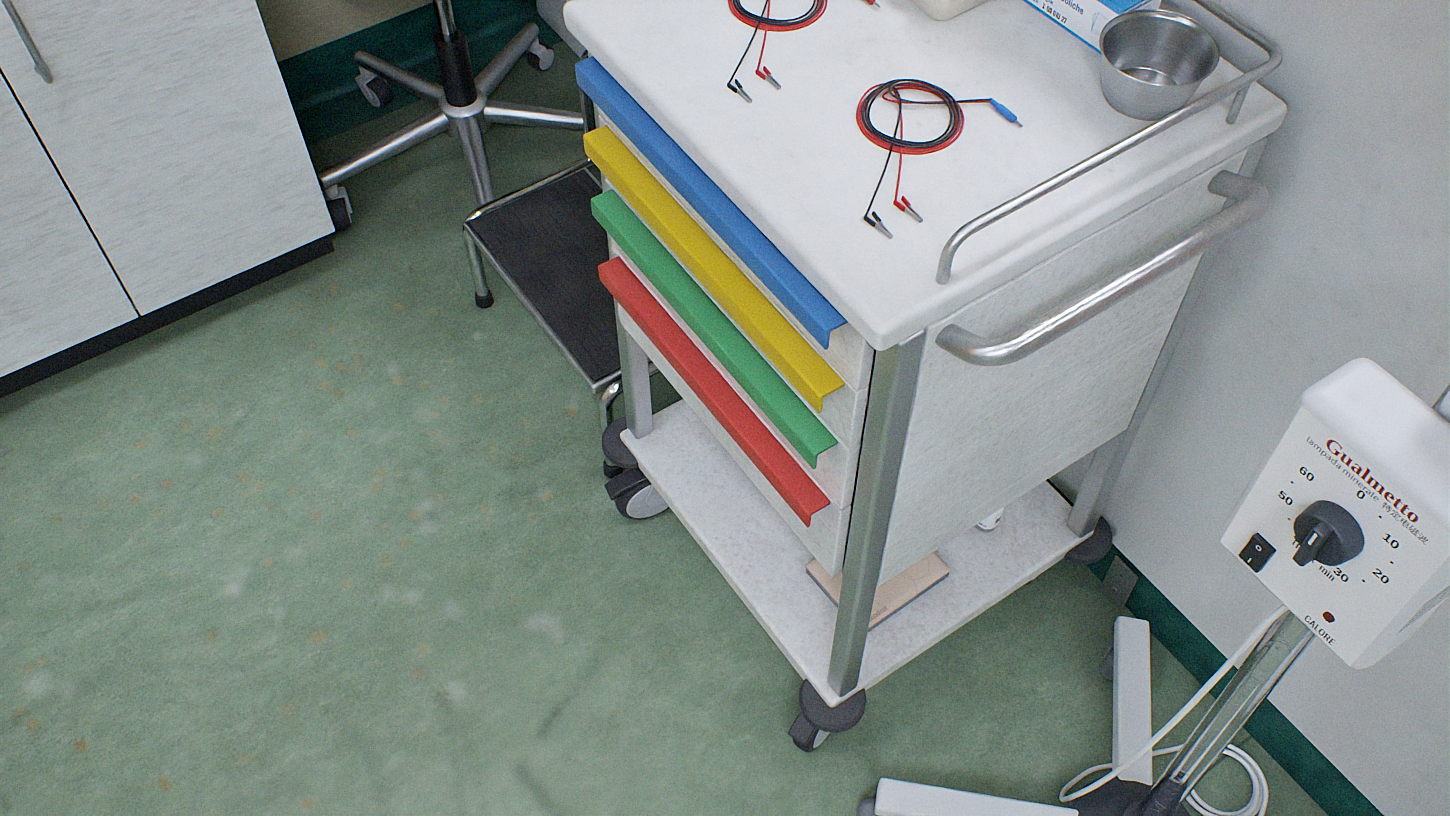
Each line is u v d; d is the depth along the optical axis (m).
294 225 1.995
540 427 1.959
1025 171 1.069
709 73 1.139
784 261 1.055
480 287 2.059
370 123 2.346
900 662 1.568
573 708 1.698
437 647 1.748
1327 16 1.087
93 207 1.778
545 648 1.748
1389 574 0.848
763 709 1.698
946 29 1.174
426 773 1.647
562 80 2.417
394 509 1.874
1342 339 1.234
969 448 1.227
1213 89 1.127
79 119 1.681
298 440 1.943
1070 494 1.758
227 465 1.917
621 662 1.736
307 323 2.075
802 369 1.098
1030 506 1.687
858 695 1.544
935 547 1.361
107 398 1.987
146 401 1.984
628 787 1.637
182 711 1.695
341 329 2.068
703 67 1.143
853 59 1.150
